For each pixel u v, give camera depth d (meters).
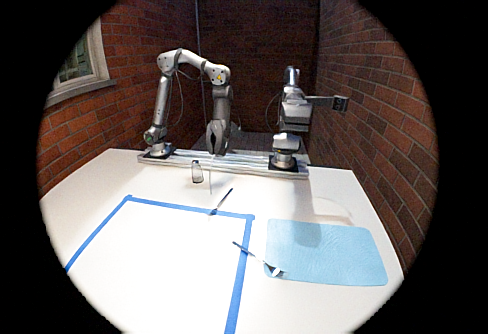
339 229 0.548
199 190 0.727
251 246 0.511
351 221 0.577
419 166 0.622
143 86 1.613
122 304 0.361
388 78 0.842
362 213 0.605
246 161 0.874
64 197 0.673
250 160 0.866
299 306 0.370
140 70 1.538
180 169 0.862
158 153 0.878
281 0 2.270
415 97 0.639
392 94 0.815
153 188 0.738
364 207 0.629
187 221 0.590
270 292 0.400
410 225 0.635
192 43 2.519
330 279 0.416
